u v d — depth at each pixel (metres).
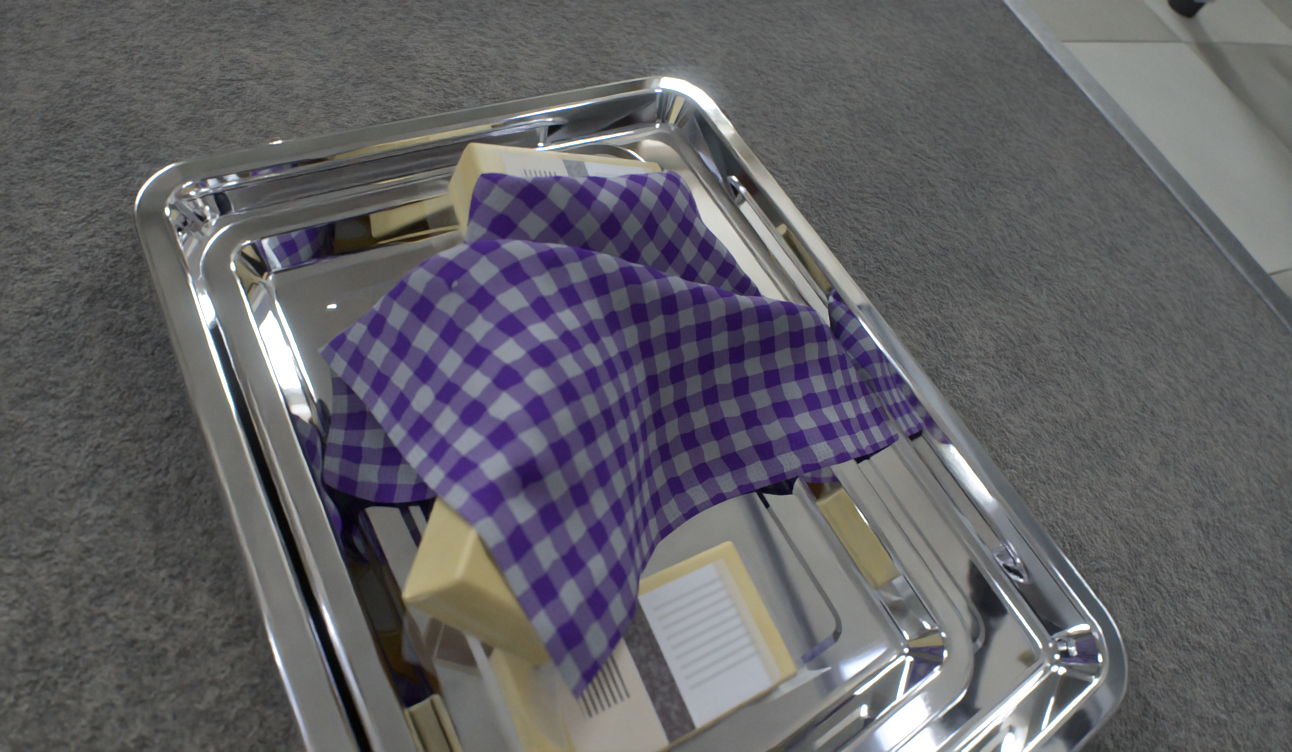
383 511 0.296
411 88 0.430
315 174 0.363
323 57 0.426
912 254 0.467
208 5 0.424
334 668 0.248
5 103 0.354
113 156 0.354
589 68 0.482
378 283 0.351
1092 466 0.411
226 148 0.374
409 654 0.267
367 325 0.282
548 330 0.264
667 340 0.322
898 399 0.384
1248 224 0.600
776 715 0.293
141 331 0.312
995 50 0.642
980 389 0.420
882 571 0.326
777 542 0.332
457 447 0.236
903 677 0.303
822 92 0.537
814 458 0.339
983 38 0.648
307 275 0.343
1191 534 0.404
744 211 0.438
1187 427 0.449
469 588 0.202
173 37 0.404
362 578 0.267
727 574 0.283
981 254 0.485
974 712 0.317
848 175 0.493
